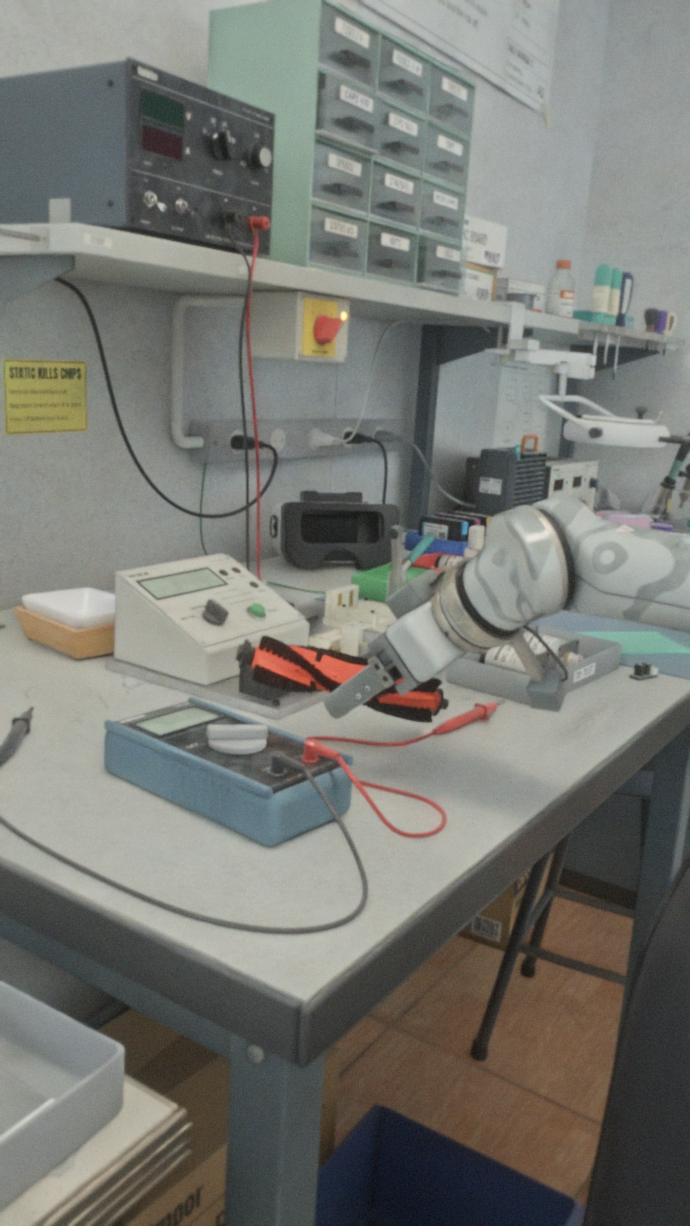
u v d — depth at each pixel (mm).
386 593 1369
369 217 1329
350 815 725
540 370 2482
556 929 2112
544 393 2527
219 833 685
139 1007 619
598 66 2439
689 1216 478
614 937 2096
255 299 1253
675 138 2398
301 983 526
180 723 764
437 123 1418
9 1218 435
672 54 2372
